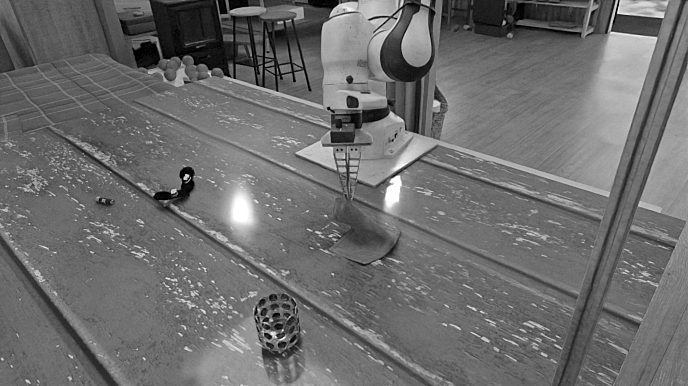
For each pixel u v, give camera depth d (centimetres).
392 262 90.3
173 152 136.7
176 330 77.7
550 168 269.1
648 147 33.9
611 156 278.4
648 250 90.1
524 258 89.7
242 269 90.4
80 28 387.8
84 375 70.8
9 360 73.8
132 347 75.0
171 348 74.5
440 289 83.4
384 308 80.0
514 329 74.9
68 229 104.7
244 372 70.1
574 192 109.0
